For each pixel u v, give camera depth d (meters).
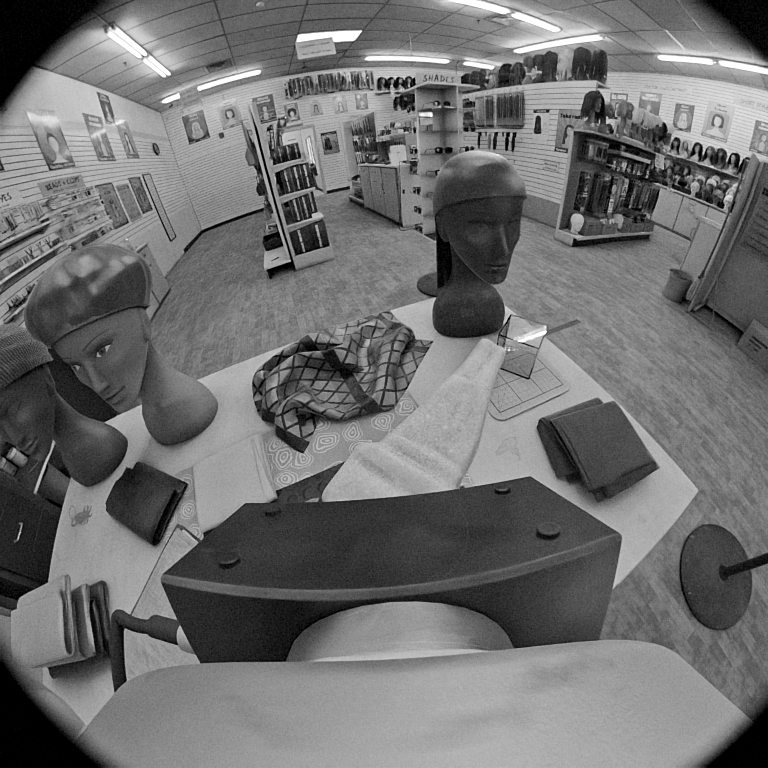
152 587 0.263
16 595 0.451
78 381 1.270
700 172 3.245
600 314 1.965
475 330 0.575
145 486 0.356
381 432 0.444
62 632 0.132
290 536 0.069
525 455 0.393
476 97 3.344
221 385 0.555
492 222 0.381
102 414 1.454
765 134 1.574
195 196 5.595
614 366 1.561
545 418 0.415
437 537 0.066
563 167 2.899
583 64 1.799
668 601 0.658
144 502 0.337
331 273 2.775
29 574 0.491
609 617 0.692
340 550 0.062
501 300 0.577
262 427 0.468
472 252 0.425
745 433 1.051
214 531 0.069
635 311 1.985
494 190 0.340
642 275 2.492
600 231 2.997
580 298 2.141
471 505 0.082
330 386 0.523
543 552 0.052
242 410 0.499
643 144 2.208
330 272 2.797
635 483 0.332
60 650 0.115
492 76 2.978
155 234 3.643
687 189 3.461
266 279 2.908
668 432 1.182
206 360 1.958
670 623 0.596
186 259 4.475
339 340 0.610
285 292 2.590
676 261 2.889
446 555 0.057
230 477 0.381
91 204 1.855
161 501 0.339
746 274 1.436
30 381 0.235
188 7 1.035
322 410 0.449
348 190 7.159
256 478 0.377
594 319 1.921
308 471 0.404
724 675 0.354
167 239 4.117
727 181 2.713
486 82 3.193
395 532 0.070
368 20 2.485
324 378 0.536
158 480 0.378
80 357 0.238
